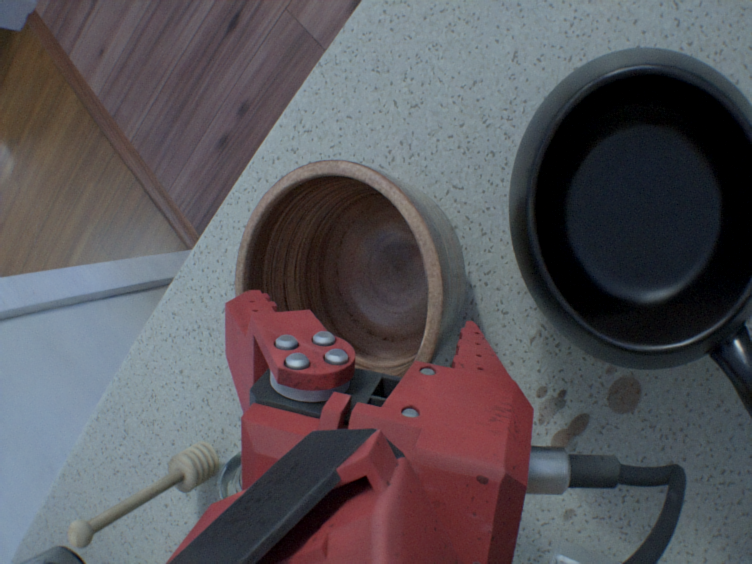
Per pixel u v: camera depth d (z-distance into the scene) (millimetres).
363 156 322
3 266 1718
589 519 301
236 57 1373
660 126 264
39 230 1646
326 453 114
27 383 764
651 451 287
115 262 1044
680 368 279
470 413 146
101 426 407
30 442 711
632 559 117
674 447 283
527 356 304
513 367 307
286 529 99
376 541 95
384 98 315
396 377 168
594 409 295
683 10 261
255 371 178
